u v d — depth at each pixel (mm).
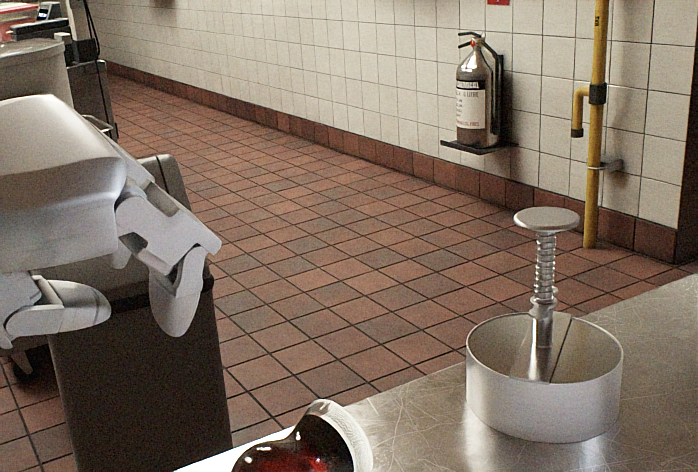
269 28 4971
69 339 1545
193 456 1709
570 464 540
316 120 4717
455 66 3464
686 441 545
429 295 2725
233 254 3310
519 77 3132
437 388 646
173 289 336
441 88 3588
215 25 5724
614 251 2848
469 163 3540
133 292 1549
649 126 2645
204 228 323
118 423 1634
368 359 2389
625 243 2849
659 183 2664
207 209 3898
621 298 2528
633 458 536
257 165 4502
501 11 3131
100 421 1622
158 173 1640
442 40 3499
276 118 5183
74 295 355
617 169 2779
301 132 4915
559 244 2968
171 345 1608
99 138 304
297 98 4865
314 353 2466
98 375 1587
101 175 286
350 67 4234
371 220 3460
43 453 2160
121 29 7845
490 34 3219
